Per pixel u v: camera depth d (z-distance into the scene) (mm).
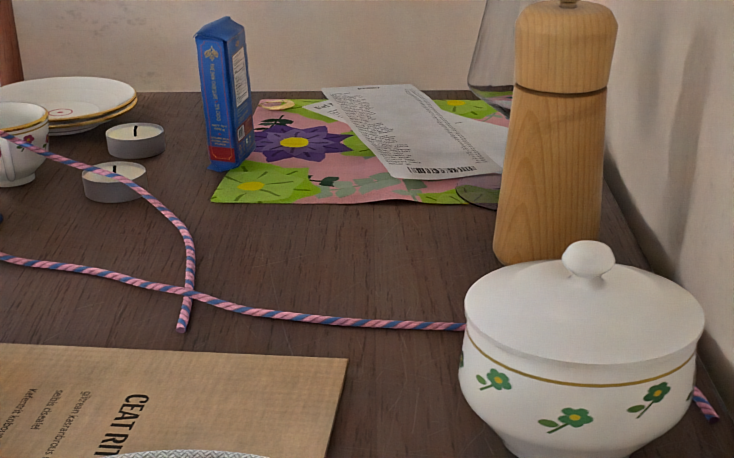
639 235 676
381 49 1261
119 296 562
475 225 641
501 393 400
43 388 475
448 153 744
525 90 538
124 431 446
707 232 539
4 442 439
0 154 674
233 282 576
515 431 403
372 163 728
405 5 1232
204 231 635
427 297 559
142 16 1238
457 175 707
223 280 578
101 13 1235
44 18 1238
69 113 807
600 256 393
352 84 1285
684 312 401
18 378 483
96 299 559
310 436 442
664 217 618
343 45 1258
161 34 1250
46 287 572
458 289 567
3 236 630
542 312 393
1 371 488
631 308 394
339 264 595
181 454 425
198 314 544
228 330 529
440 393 477
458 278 578
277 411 458
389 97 862
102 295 563
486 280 429
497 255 593
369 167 722
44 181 708
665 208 616
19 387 476
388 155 730
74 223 647
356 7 1233
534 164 549
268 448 434
